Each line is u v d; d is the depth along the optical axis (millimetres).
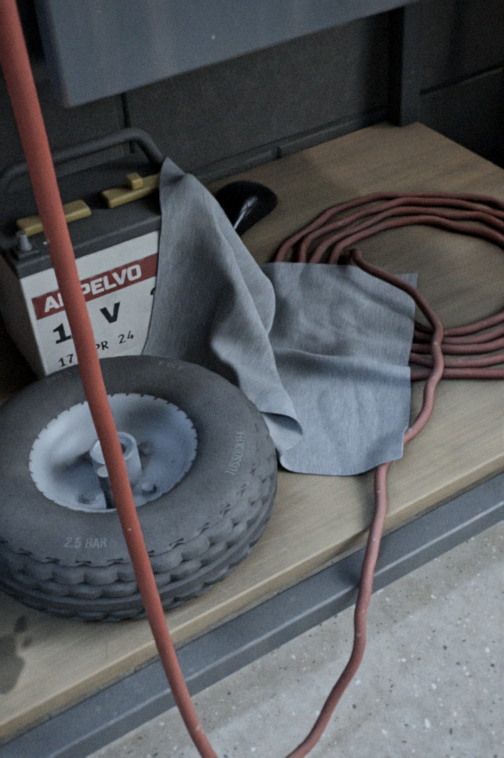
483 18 1392
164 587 726
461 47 1400
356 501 838
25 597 737
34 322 907
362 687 928
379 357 969
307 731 898
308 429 907
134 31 438
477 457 868
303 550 802
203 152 1263
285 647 967
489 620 975
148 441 846
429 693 919
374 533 802
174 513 734
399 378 934
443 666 939
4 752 705
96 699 732
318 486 854
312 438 897
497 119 1524
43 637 754
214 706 923
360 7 495
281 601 787
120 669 742
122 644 745
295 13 476
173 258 945
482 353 971
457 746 878
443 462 866
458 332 990
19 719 710
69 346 941
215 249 932
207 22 454
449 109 1451
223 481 757
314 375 960
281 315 1032
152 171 980
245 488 761
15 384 986
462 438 887
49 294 898
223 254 933
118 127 1181
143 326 975
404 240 1137
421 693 919
